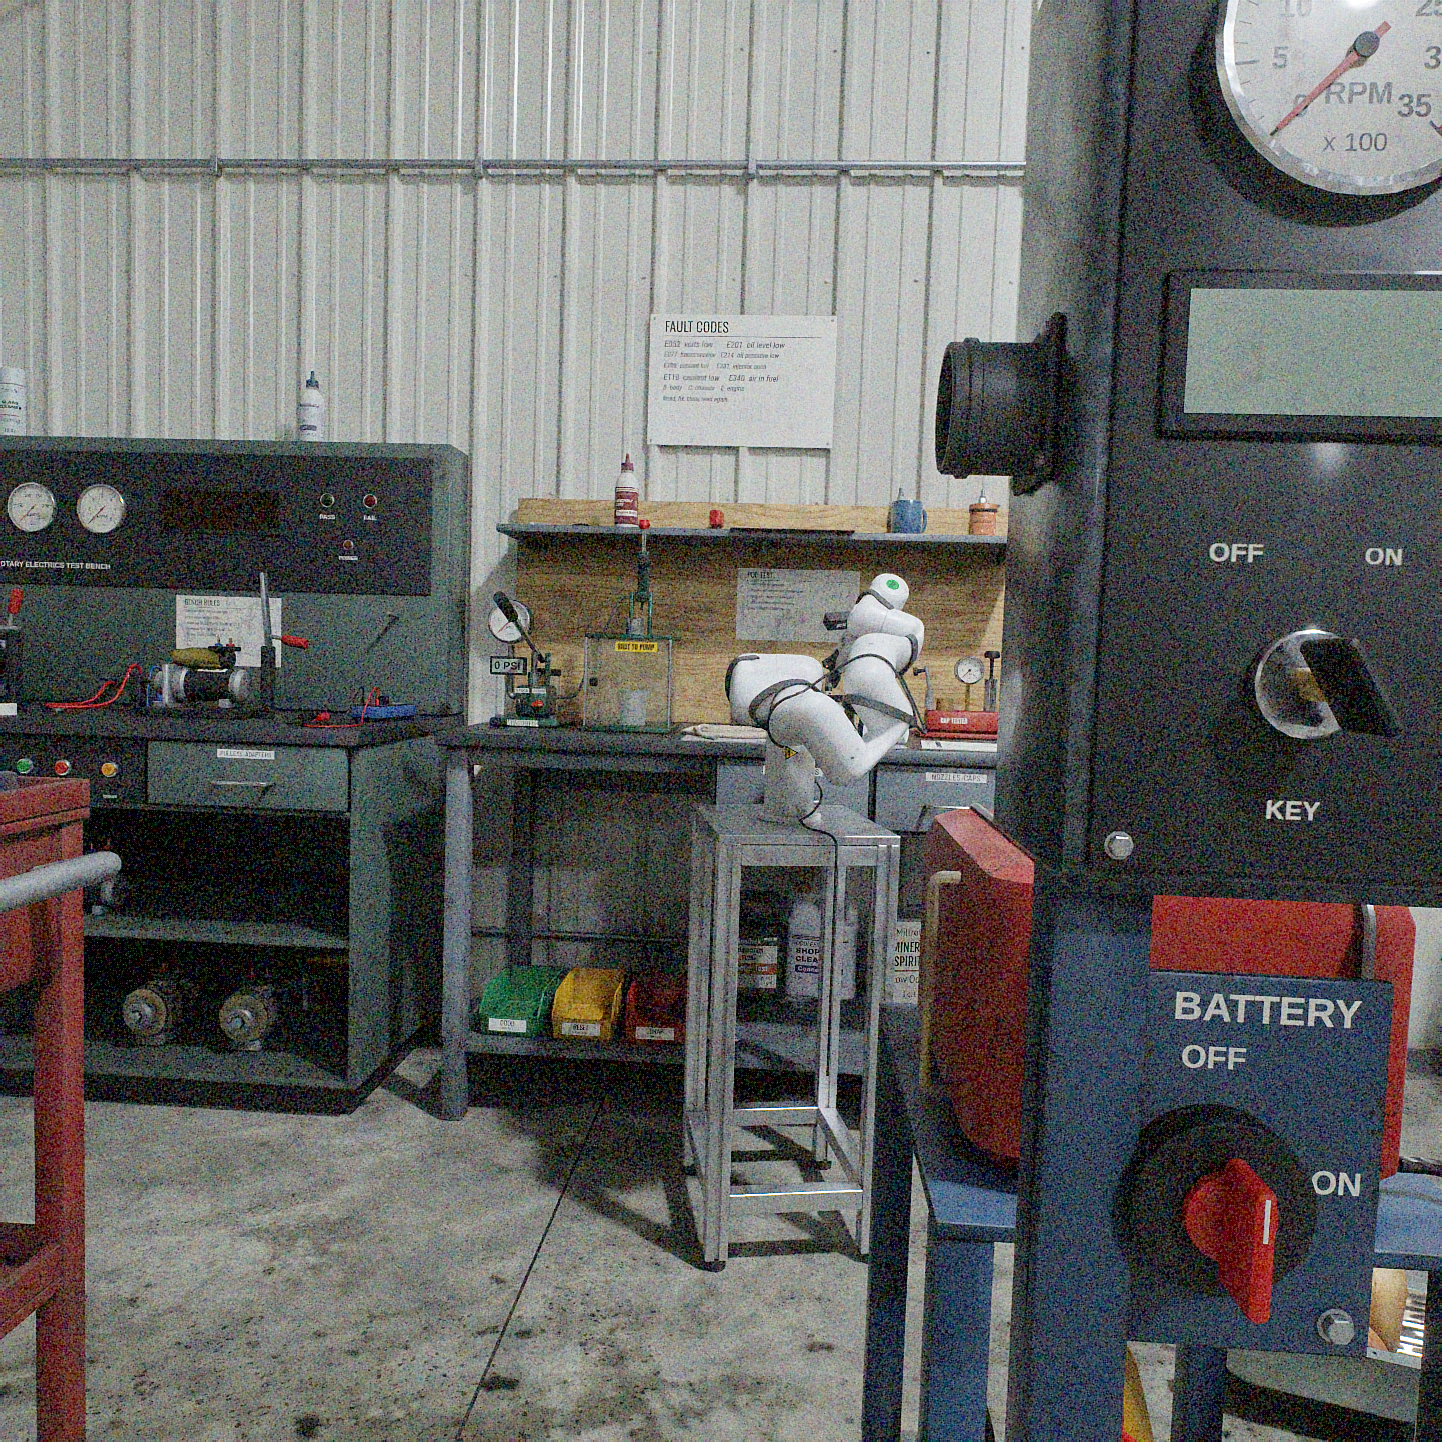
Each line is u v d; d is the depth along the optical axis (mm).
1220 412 363
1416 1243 696
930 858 1010
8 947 893
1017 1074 745
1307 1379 1503
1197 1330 441
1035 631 433
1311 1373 1501
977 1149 810
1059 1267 435
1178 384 364
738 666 1940
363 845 2378
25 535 2935
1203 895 389
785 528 2696
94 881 867
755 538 2746
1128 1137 430
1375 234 361
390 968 2570
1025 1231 454
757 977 2782
